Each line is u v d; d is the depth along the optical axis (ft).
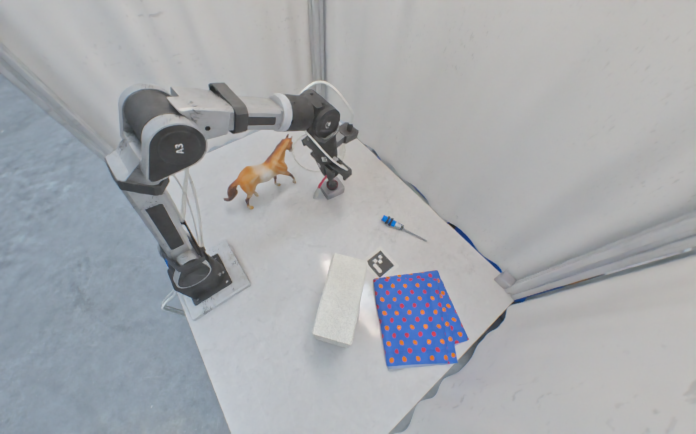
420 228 2.223
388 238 2.165
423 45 1.623
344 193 2.403
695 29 0.813
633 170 1.100
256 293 1.901
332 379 1.630
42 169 5.665
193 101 0.934
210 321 1.793
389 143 2.404
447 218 2.240
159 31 1.737
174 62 1.918
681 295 0.863
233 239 2.128
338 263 1.532
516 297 1.880
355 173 2.534
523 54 1.203
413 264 2.048
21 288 4.312
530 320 1.533
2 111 6.643
